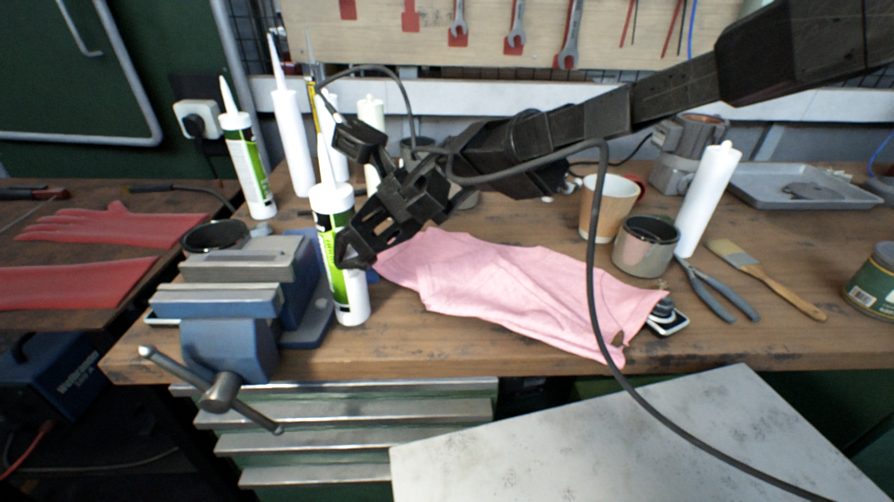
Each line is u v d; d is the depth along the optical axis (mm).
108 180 975
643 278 631
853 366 536
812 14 103
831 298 604
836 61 102
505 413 1203
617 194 730
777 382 985
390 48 933
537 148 244
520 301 564
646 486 360
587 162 1052
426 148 323
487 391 601
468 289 582
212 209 865
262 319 405
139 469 880
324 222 427
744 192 870
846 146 1187
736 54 133
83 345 974
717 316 563
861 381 790
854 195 902
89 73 823
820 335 536
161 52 861
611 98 191
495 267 606
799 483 367
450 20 904
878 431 762
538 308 549
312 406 591
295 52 929
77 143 974
